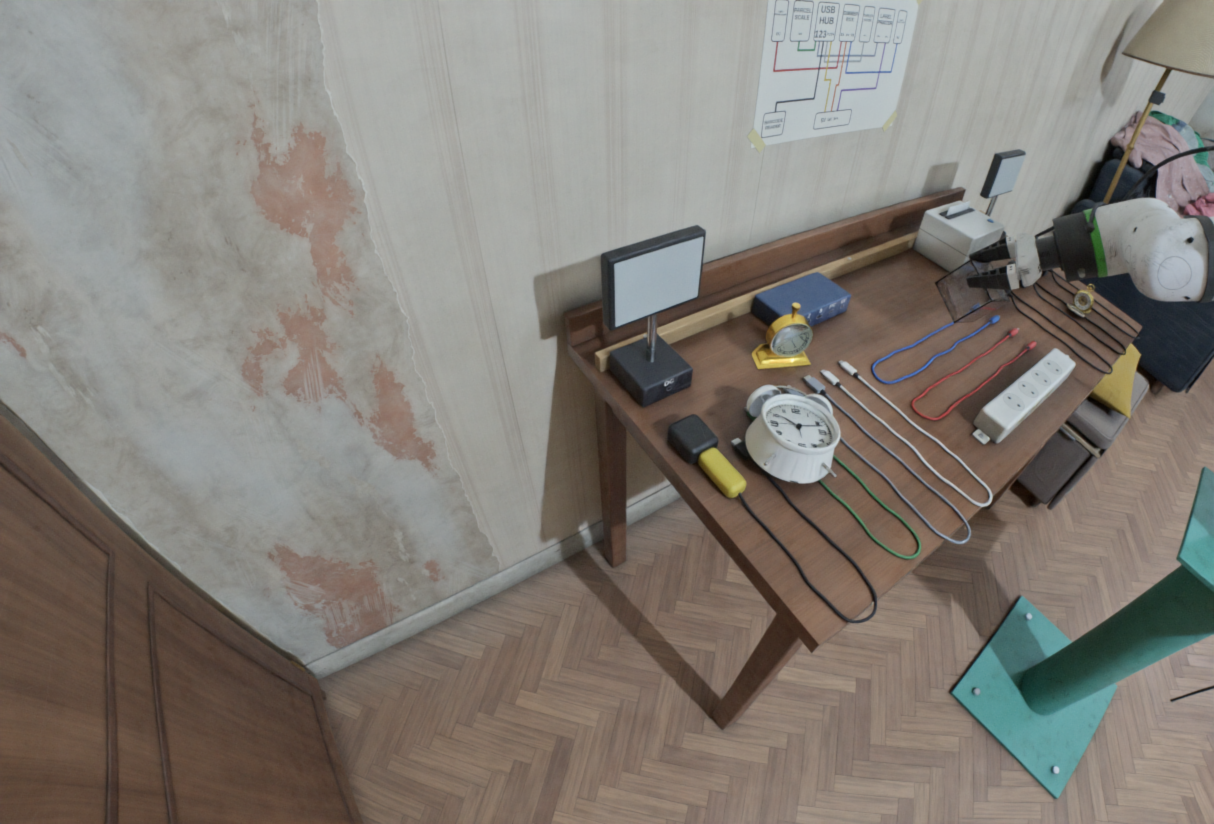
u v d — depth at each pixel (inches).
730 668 48.14
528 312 33.28
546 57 23.37
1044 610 49.79
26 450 17.32
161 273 19.63
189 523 28.39
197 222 19.39
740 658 48.78
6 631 13.18
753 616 51.66
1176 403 71.88
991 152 51.13
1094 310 38.90
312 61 18.09
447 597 49.68
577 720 45.01
